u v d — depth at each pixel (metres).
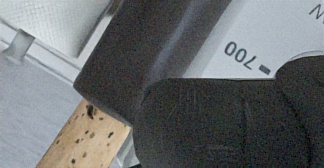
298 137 0.079
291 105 0.080
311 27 0.250
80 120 0.156
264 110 0.080
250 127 0.079
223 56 0.244
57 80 0.702
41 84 0.699
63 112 0.707
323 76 0.084
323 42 0.252
